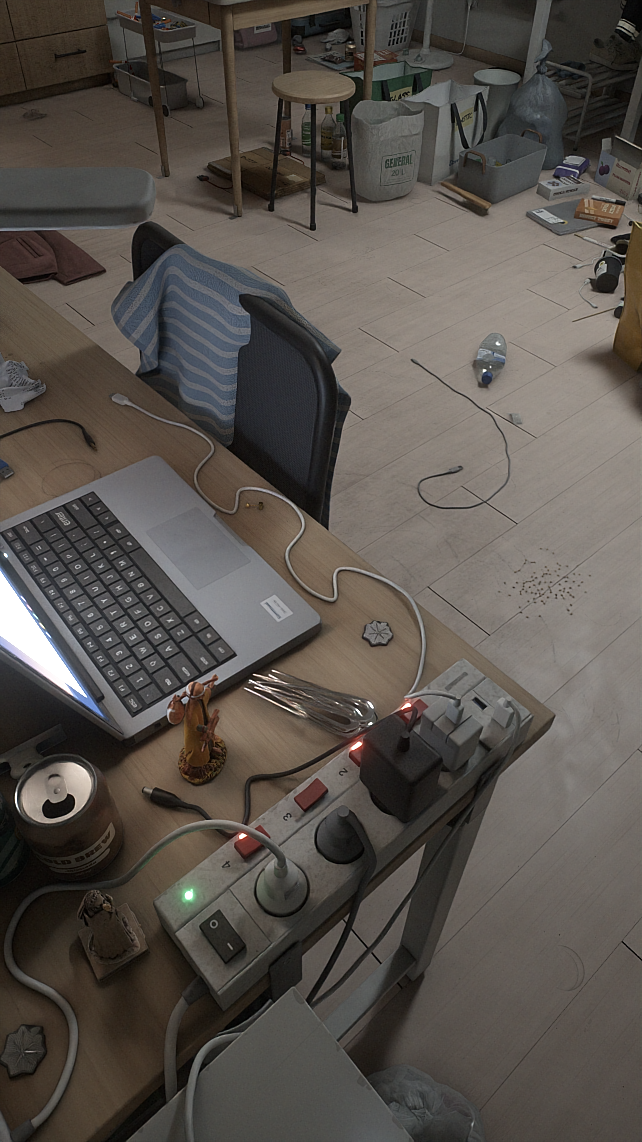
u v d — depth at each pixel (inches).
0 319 44.97
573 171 132.18
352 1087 14.69
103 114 151.21
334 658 29.16
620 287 108.21
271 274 108.99
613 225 121.59
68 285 105.90
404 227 119.82
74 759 22.33
